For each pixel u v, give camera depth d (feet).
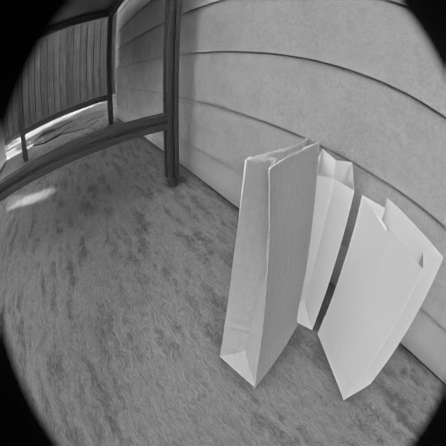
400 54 0.838
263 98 1.807
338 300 1.208
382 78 0.997
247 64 1.829
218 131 2.406
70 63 9.362
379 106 1.090
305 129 1.582
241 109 2.037
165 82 2.262
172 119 2.461
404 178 1.076
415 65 0.783
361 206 0.988
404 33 0.756
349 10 0.983
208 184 2.851
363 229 0.982
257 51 1.680
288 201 0.863
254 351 1.091
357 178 1.371
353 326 1.058
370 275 0.933
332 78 1.290
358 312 1.022
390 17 0.783
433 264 0.698
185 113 2.844
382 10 0.804
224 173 2.537
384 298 0.834
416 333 1.165
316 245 1.299
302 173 0.925
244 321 1.114
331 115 1.385
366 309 0.957
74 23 3.382
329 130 1.430
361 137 1.254
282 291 1.026
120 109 5.599
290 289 1.124
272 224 0.774
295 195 0.908
